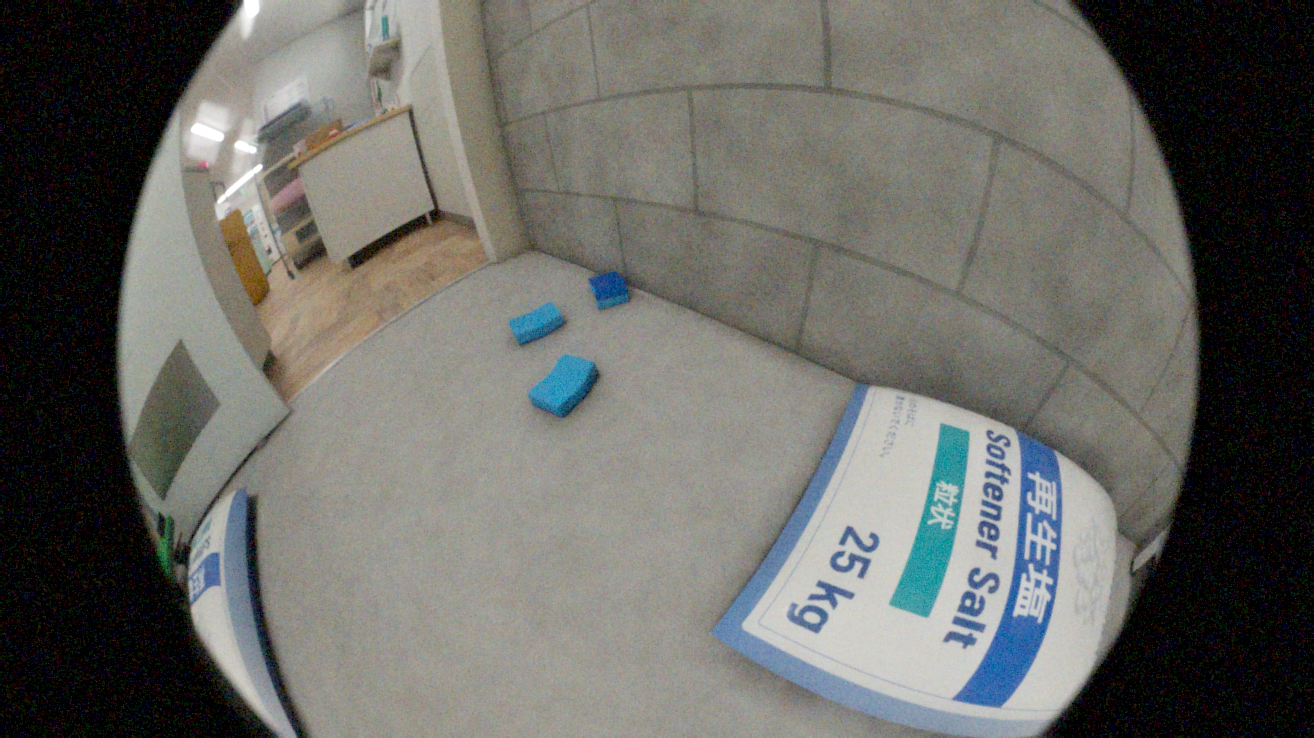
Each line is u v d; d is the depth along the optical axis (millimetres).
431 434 470
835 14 202
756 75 317
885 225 327
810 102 299
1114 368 123
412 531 340
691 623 264
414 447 450
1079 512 118
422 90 971
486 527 354
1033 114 114
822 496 290
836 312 443
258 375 411
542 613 275
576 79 492
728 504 364
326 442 454
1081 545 91
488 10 478
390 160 1222
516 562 321
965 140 199
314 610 200
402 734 109
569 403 483
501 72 602
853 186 328
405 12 697
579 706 195
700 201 499
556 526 357
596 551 332
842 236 376
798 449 407
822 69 261
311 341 792
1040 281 199
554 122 601
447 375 579
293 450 431
